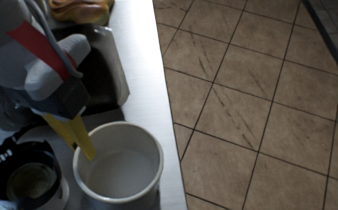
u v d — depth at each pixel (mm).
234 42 2033
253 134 1682
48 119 498
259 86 1851
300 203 1492
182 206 570
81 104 445
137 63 744
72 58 391
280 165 1592
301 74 1904
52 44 378
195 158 1603
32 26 382
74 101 434
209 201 1491
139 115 669
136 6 848
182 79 1867
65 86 417
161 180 595
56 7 792
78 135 502
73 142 540
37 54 374
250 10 2197
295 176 1563
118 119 663
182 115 1735
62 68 382
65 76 387
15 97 474
